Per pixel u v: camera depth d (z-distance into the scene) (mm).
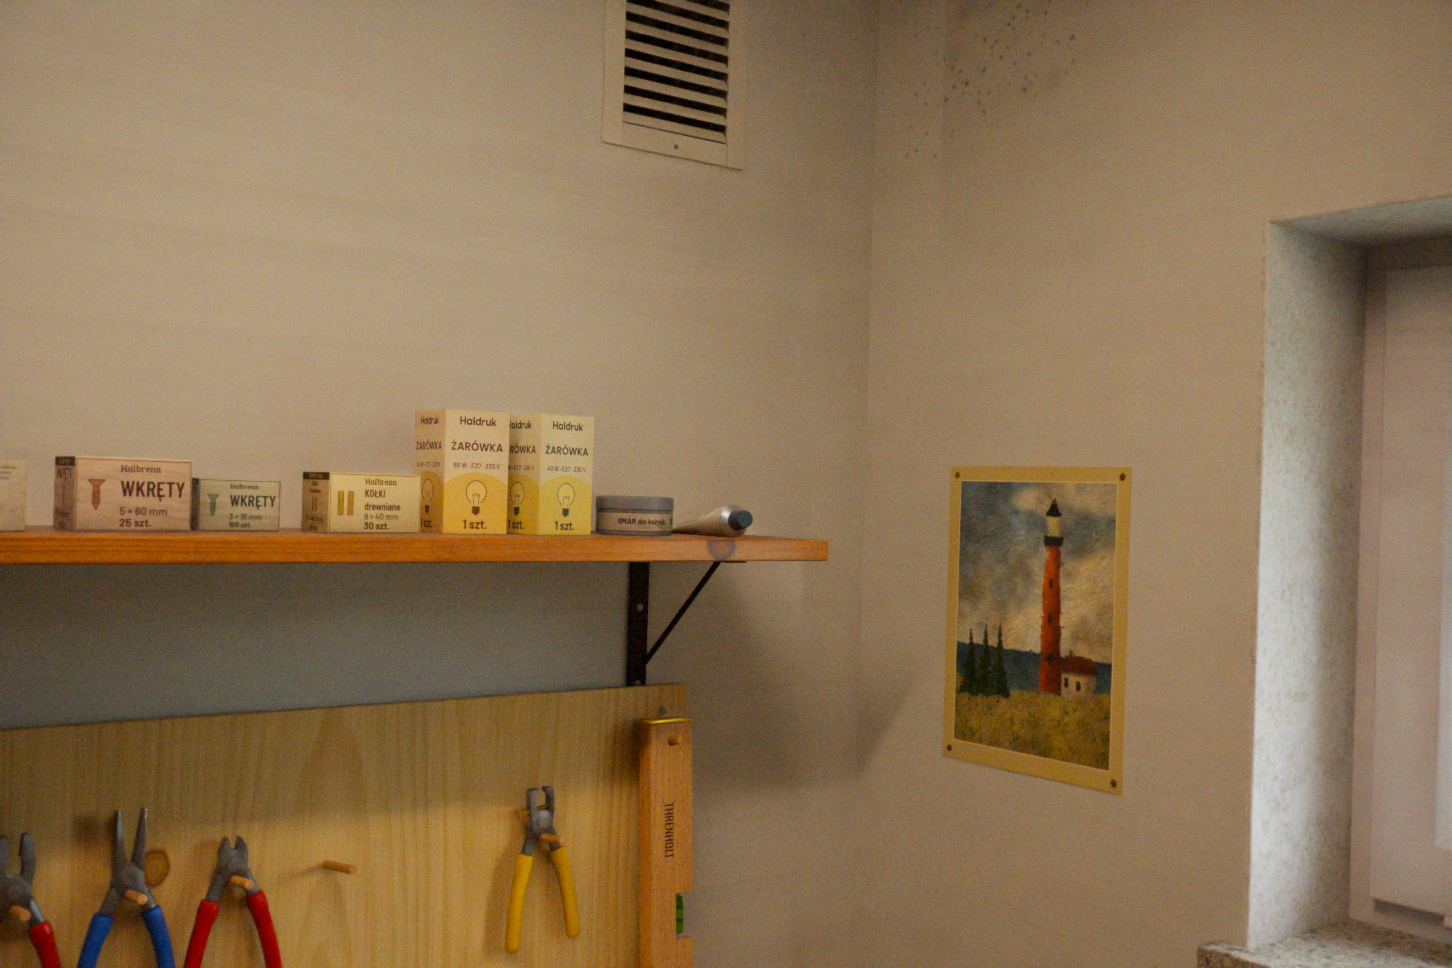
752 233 1606
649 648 1531
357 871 1311
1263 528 1305
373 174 1336
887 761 1672
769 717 1632
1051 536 1488
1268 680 1313
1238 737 1313
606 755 1472
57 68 1170
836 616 1691
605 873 1473
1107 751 1426
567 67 1459
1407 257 1374
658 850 1456
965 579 1581
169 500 1089
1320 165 1264
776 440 1632
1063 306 1485
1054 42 1504
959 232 1604
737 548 1334
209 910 1208
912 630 1645
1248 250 1318
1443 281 1326
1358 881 1396
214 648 1254
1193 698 1351
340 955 1302
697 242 1561
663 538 1302
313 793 1285
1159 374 1391
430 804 1354
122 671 1208
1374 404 1396
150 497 1080
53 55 1168
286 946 1272
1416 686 1336
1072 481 1469
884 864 1671
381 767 1323
